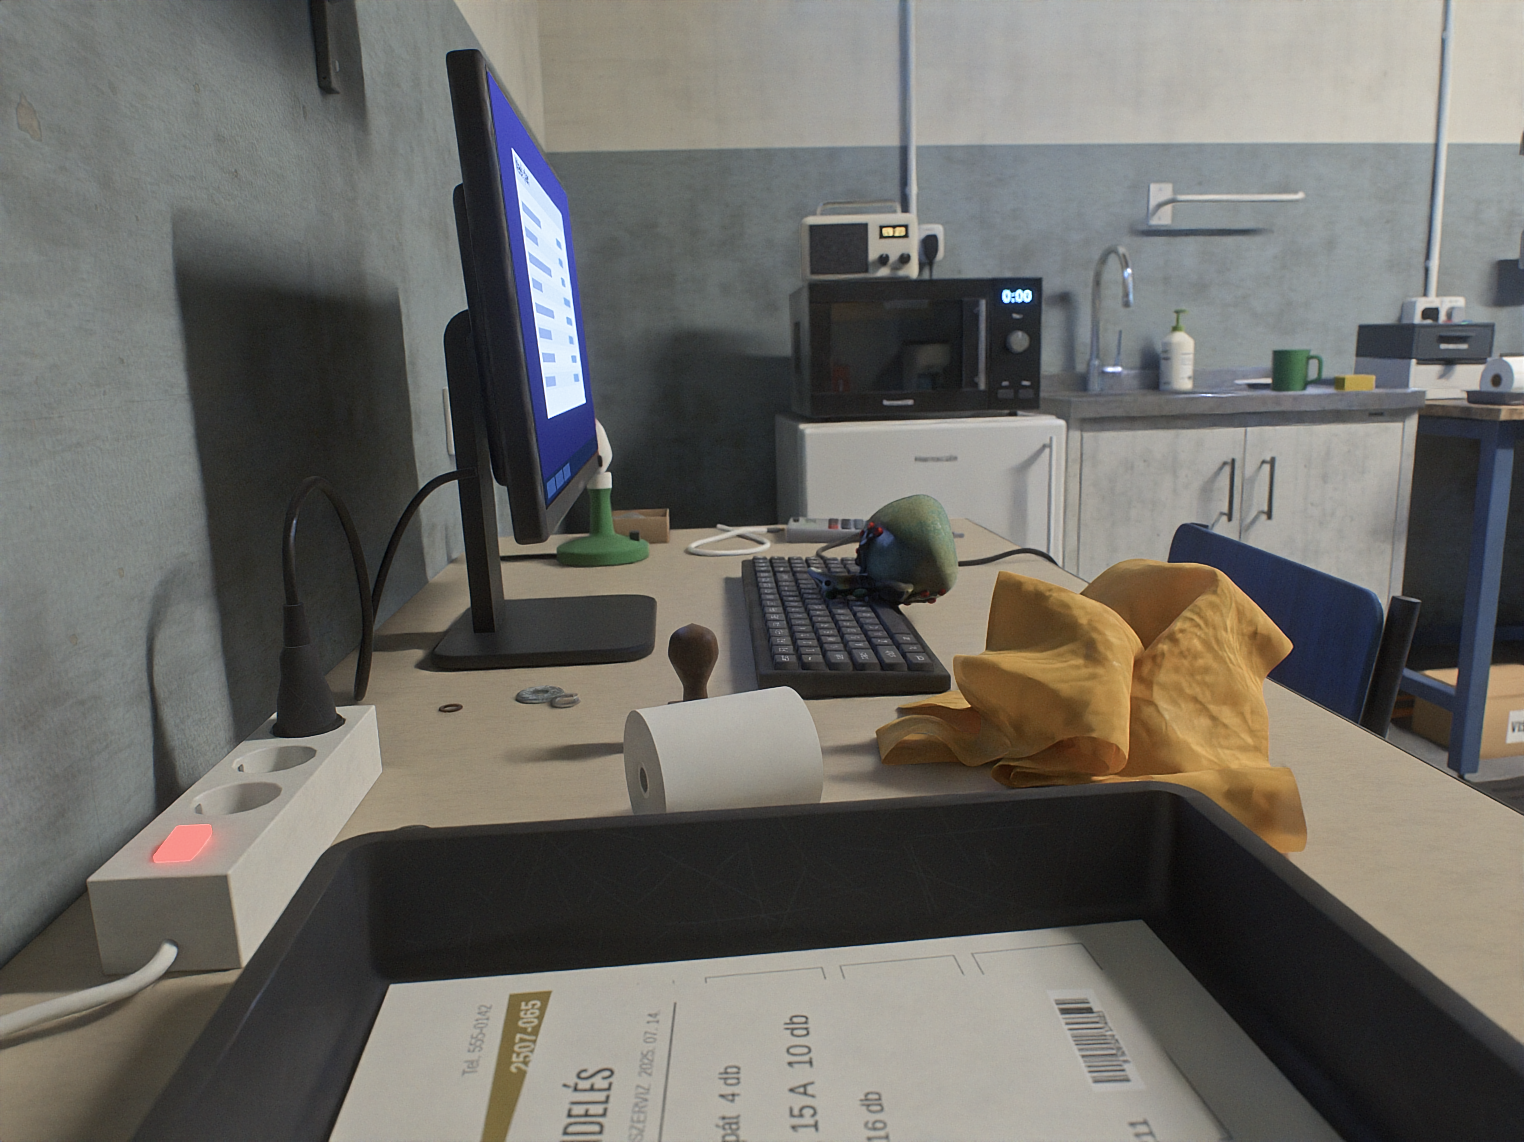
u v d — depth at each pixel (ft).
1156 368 9.104
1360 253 9.029
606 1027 1.204
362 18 3.328
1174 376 8.795
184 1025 1.251
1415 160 8.902
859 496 7.113
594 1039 1.183
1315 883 1.143
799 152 8.541
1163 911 1.407
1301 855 1.587
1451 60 8.679
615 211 8.531
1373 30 8.661
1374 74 8.734
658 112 8.403
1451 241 9.064
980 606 3.247
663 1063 1.139
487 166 2.038
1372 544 7.718
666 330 8.748
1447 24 8.645
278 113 2.567
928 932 1.393
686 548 4.435
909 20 8.329
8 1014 1.210
